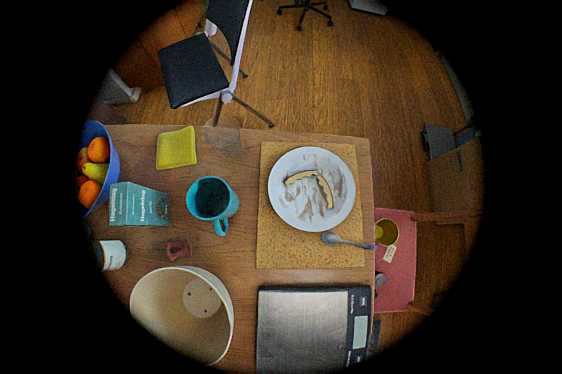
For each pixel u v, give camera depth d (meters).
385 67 1.503
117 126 0.451
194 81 0.810
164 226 0.388
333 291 0.337
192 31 1.359
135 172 0.418
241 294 0.358
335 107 1.361
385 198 1.187
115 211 0.263
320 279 0.371
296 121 1.317
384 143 1.295
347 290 0.346
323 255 0.381
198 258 0.374
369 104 1.382
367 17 1.716
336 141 0.456
